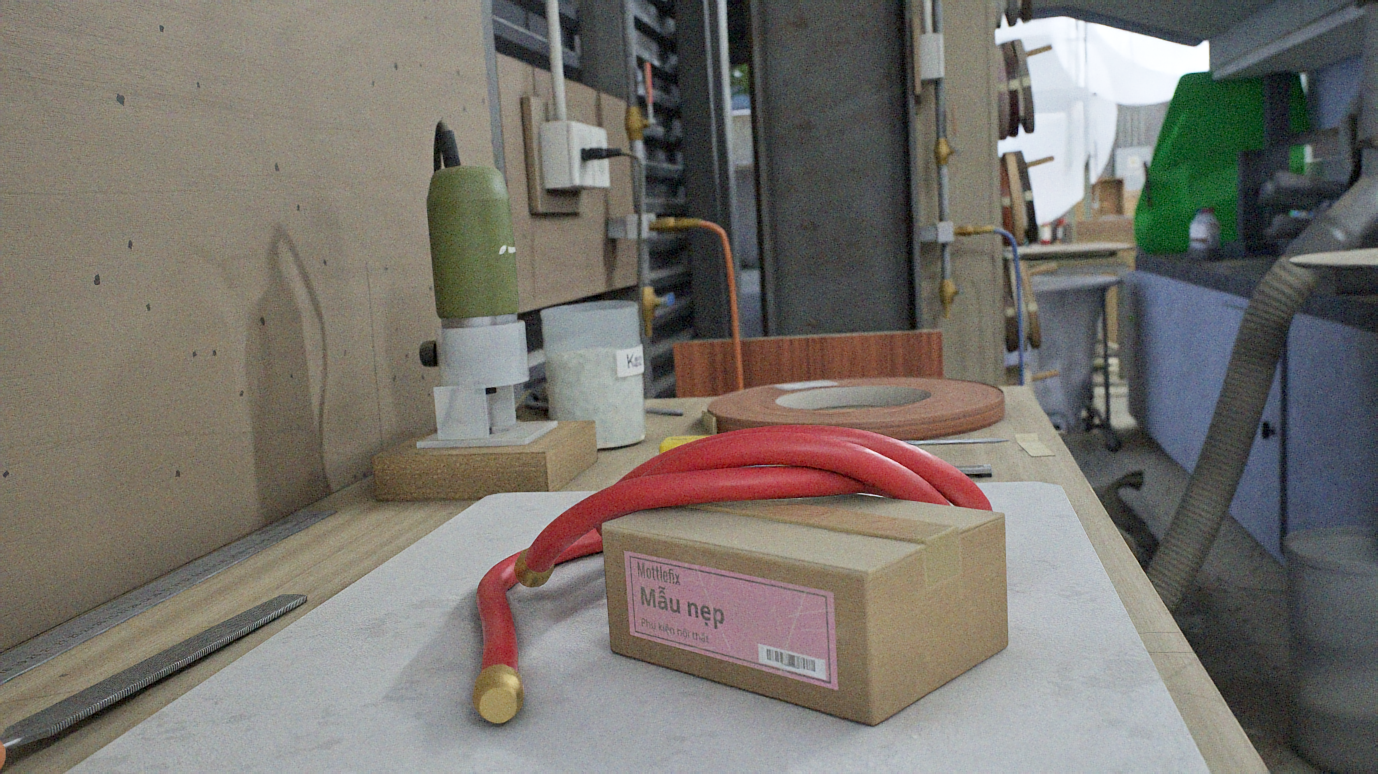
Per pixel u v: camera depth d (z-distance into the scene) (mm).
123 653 605
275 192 896
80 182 688
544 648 538
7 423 627
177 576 741
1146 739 410
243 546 807
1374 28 2511
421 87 1168
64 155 676
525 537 739
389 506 907
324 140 973
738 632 470
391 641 561
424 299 1157
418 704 482
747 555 461
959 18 2581
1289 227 4057
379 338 1058
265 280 878
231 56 844
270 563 763
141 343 736
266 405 873
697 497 518
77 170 686
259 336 867
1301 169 5027
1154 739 409
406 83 1134
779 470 519
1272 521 3192
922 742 418
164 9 771
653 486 523
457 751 435
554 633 557
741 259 26711
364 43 1050
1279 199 4509
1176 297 4372
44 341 655
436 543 738
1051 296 4931
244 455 843
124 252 723
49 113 665
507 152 1493
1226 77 4914
